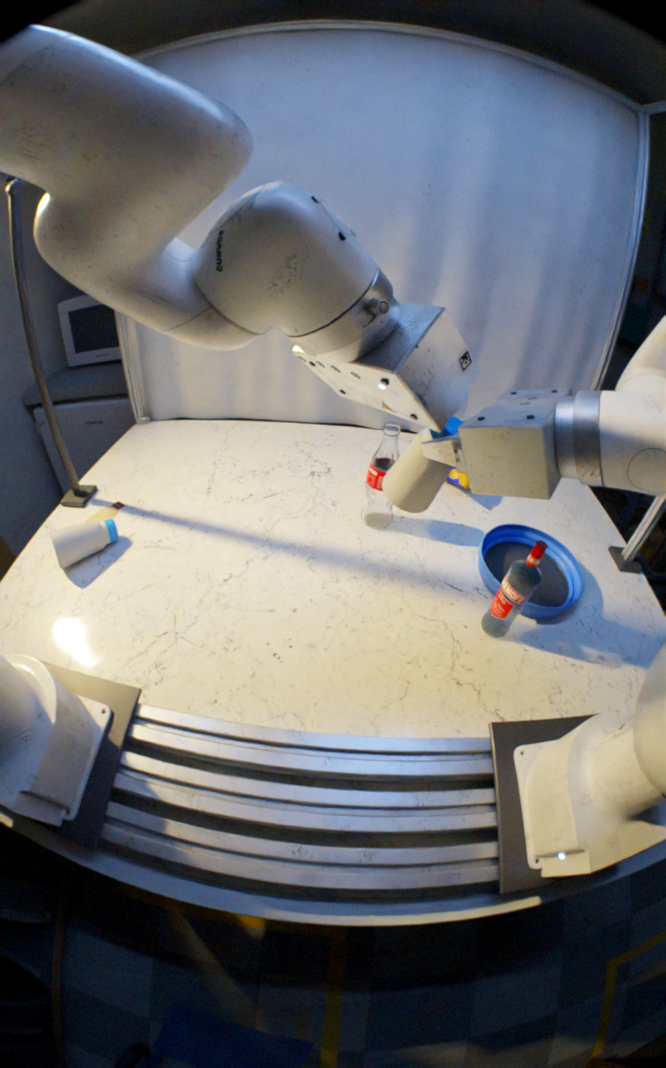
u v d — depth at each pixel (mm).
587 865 168
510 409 272
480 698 401
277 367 787
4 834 431
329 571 535
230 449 770
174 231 131
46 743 215
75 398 999
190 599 483
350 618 478
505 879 217
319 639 453
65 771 232
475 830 284
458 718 383
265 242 142
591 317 606
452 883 224
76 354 1013
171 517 602
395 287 636
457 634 466
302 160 452
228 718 371
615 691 397
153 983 449
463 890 243
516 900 228
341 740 325
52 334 992
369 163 449
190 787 284
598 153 312
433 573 543
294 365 782
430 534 605
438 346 208
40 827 241
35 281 797
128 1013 326
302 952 611
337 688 407
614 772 192
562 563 555
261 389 828
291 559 548
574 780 220
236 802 275
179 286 165
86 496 618
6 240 577
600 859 167
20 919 342
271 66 264
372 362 215
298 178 483
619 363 1266
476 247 549
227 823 289
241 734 322
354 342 211
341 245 157
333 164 453
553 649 450
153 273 150
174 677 399
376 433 855
